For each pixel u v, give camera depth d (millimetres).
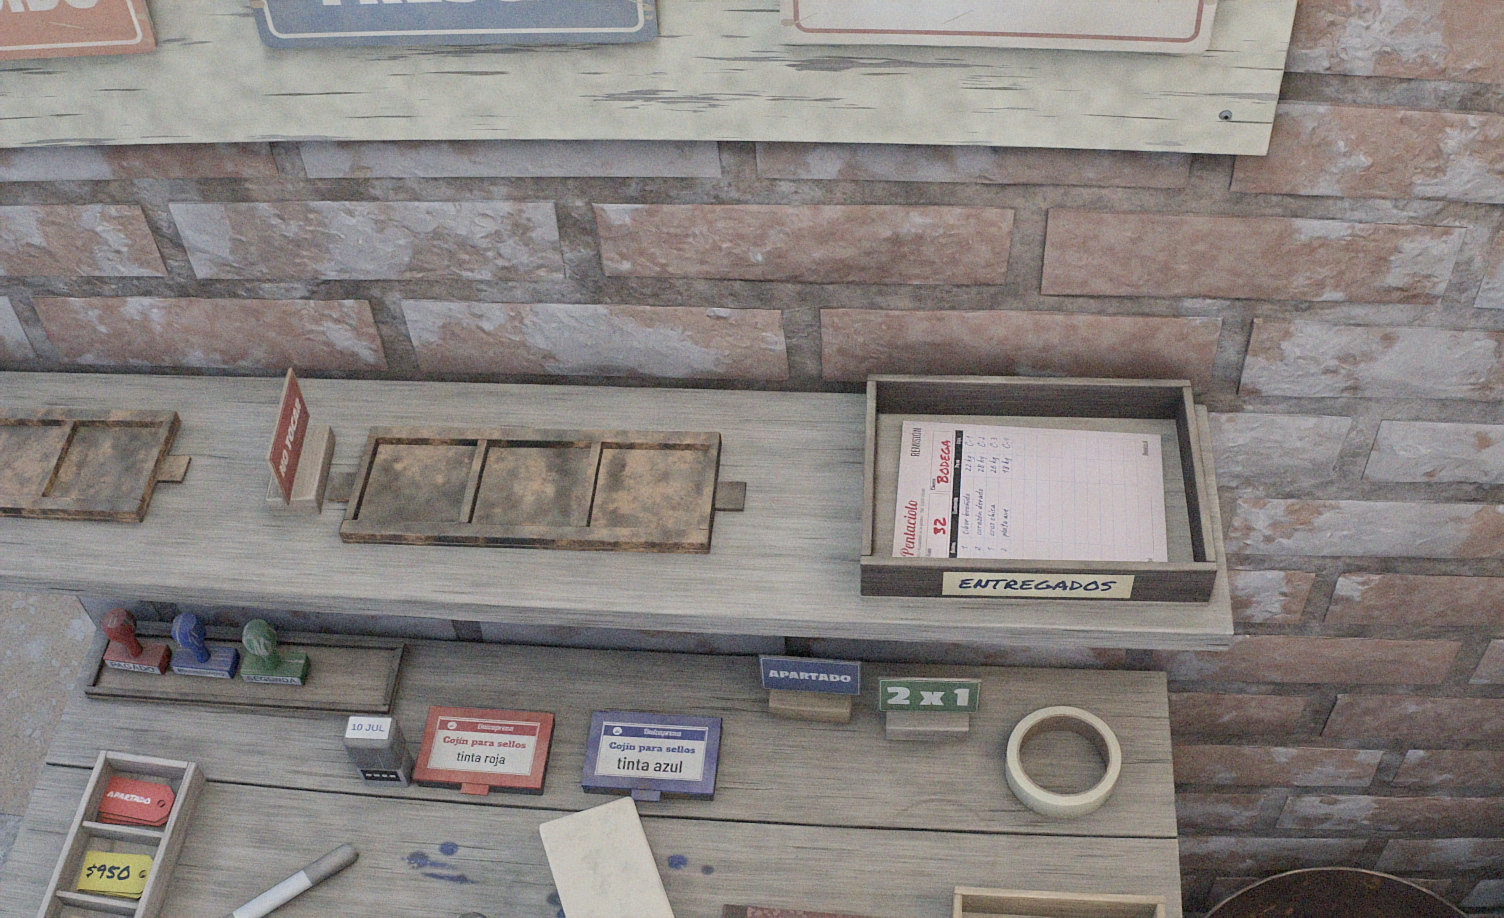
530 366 1162
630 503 1086
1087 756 1326
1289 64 908
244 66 951
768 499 1088
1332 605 1296
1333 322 1063
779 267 1069
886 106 937
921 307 1088
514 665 1418
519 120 968
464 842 1301
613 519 1078
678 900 1258
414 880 1279
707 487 1081
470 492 1088
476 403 1162
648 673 1406
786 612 1025
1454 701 1390
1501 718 1406
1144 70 899
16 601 2473
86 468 1134
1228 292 1047
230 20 926
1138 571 985
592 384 1175
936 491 1073
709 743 1336
